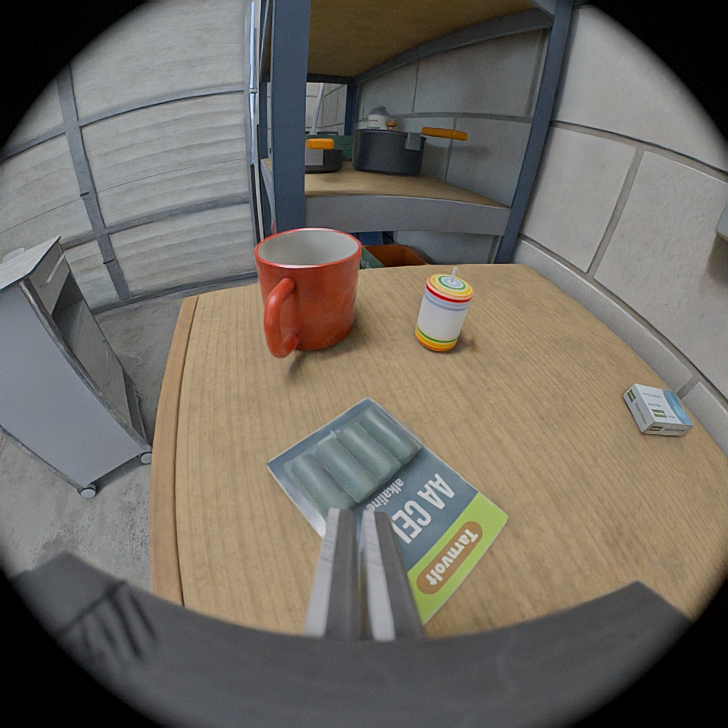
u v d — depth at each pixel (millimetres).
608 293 314
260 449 160
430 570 113
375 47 476
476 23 272
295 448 160
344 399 195
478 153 470
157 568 96
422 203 344
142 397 1132
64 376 505
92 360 646
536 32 216
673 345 228
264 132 884
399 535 127
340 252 235
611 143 224
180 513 121
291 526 128
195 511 124
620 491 142
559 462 163
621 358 265
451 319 213
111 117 847
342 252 234
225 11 687
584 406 204
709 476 137
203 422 168
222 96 1081
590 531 124
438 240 702
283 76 180
